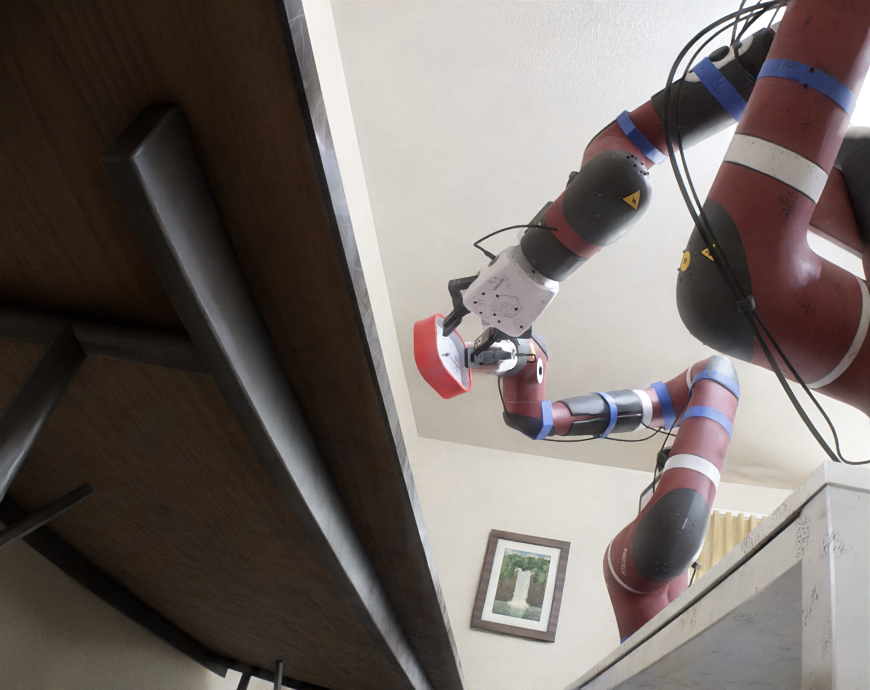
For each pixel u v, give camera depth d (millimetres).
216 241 311
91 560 1081
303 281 337
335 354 381
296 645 1136
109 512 783
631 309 2712
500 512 3580
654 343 2832
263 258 331
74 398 533
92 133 290
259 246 325
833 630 275
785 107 576
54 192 330
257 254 330
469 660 3080
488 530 3518
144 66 254
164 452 567
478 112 2181
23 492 856
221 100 260
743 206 603
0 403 602
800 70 567
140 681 1424
